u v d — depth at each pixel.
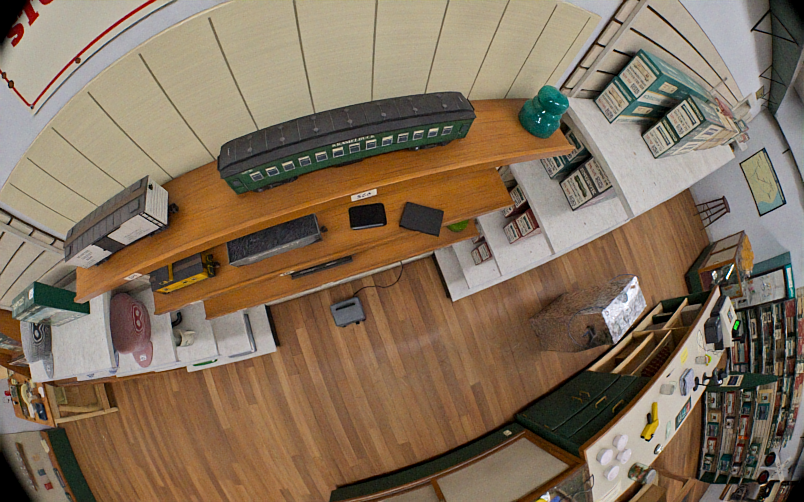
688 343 1.171
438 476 1.315
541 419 1.456
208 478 1.245
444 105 0.347
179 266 0.510
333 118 0.318
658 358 1.414
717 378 0.958
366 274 1.897
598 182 0.661
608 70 0.446
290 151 0.307
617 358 1.861
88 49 0.079
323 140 0.317
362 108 0.329
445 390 1.787
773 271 1.306
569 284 2.163
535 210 0.788
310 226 0.594
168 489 1.064
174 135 0.281
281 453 1.470
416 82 0.400
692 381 1.019
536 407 1.654
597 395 1.366
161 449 1.211
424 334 1.890
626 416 0.981
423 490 1.226
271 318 1.740
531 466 1.085
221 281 0.599
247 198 0.367
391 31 0.286
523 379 1.874
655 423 0.937
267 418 1.541
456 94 0.364
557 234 0.772
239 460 1.378
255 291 0.883
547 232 0.768
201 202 0.354
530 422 1.495
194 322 0.923
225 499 1.206
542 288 2.114
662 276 2.401
